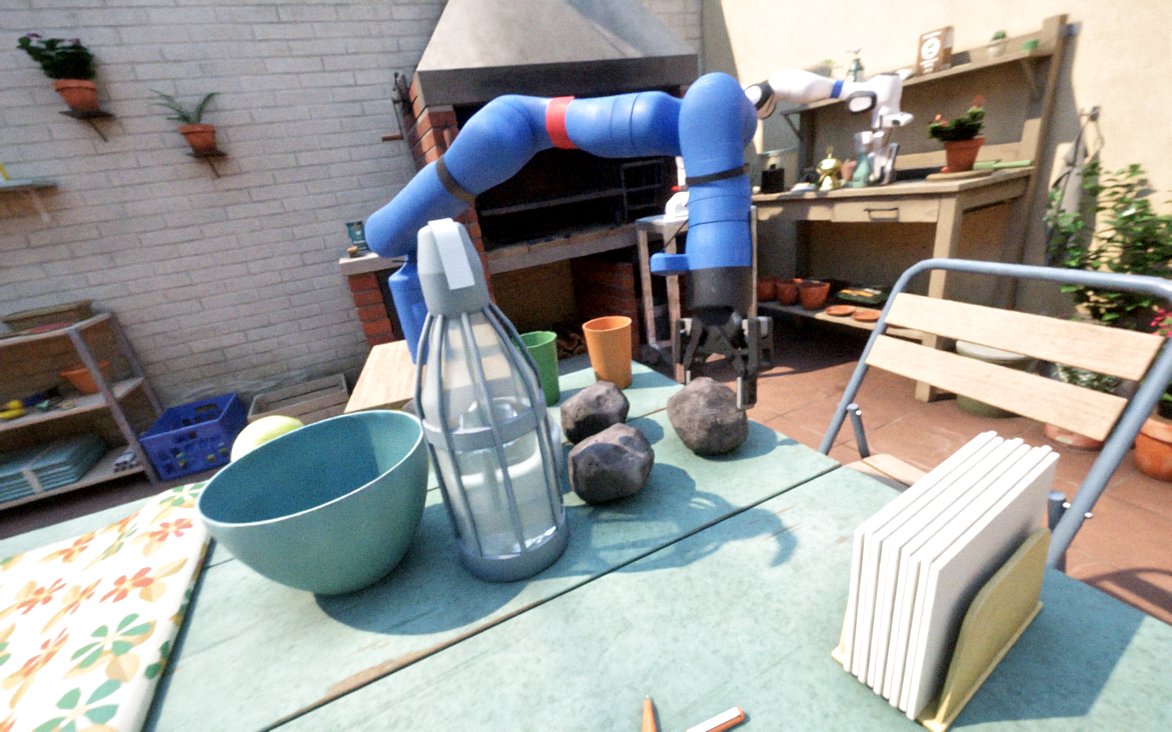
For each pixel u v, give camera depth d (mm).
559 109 649
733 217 533
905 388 2173
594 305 3147
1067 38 1736
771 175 2432
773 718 295
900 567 256
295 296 2714
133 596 445
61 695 351
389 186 2748
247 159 2461
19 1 2013
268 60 2387
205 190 2429
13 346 2305
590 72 2293
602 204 2890
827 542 418
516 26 2198
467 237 364
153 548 507
